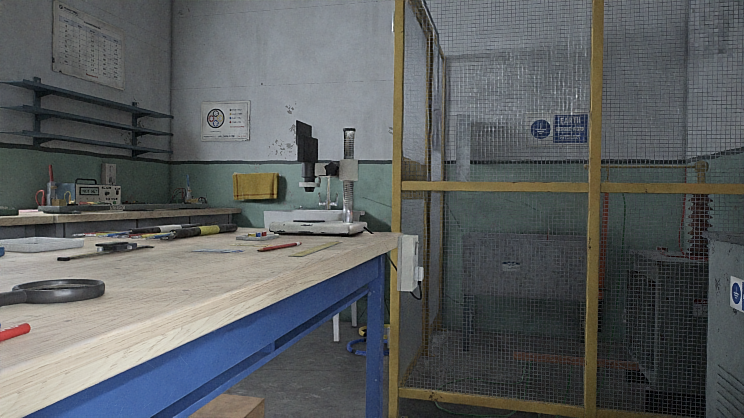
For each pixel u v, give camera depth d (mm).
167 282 644
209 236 1348
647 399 2350
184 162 4299
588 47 3509
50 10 3176
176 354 588
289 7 4053
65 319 449
